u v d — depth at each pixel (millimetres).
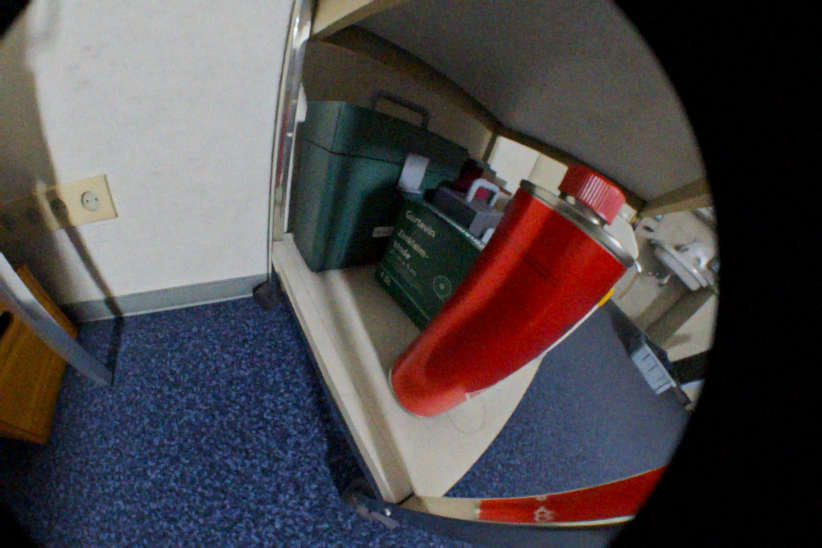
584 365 473
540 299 75
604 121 82
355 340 244
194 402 305
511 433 310
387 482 127
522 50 84
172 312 436
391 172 248
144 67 157
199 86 214
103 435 194
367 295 307
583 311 61
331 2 121
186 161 280
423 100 358
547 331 76
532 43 69
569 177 64
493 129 393
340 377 205
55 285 256
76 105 133
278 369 397
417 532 177
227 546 138
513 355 93
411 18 115
